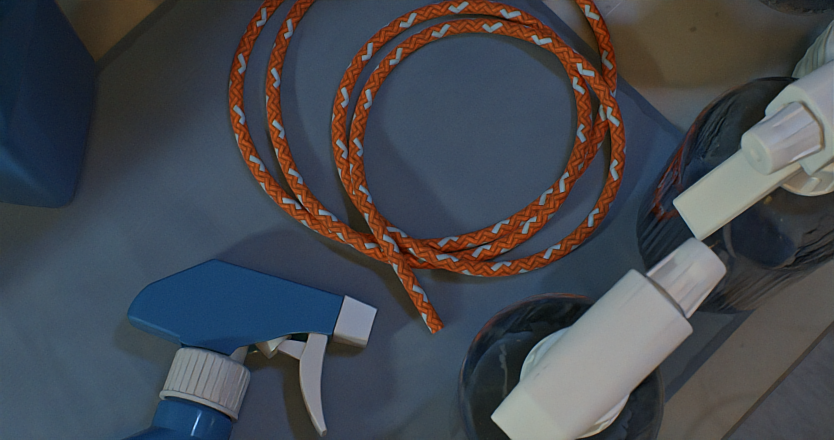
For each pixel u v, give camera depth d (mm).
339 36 632
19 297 603
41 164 543
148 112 623
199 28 633
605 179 616
